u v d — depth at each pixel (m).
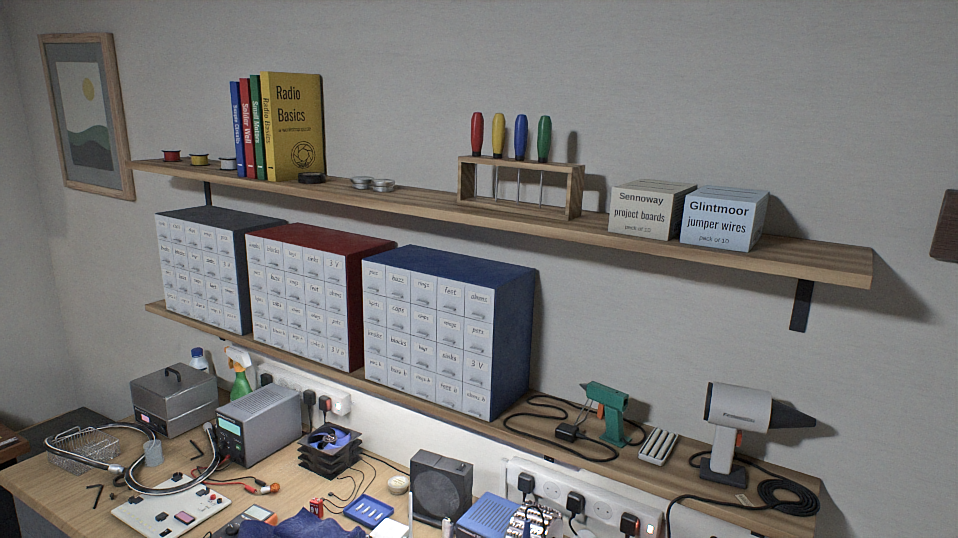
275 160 1.388
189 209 1.734
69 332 2.527
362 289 1.383
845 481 1.050
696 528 1.220
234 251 1.523
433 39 1.282
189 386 1.738
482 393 1.200
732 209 0.890
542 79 1.173
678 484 1.038
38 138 2.284
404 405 1.326
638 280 1.164
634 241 0.953
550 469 1.371
